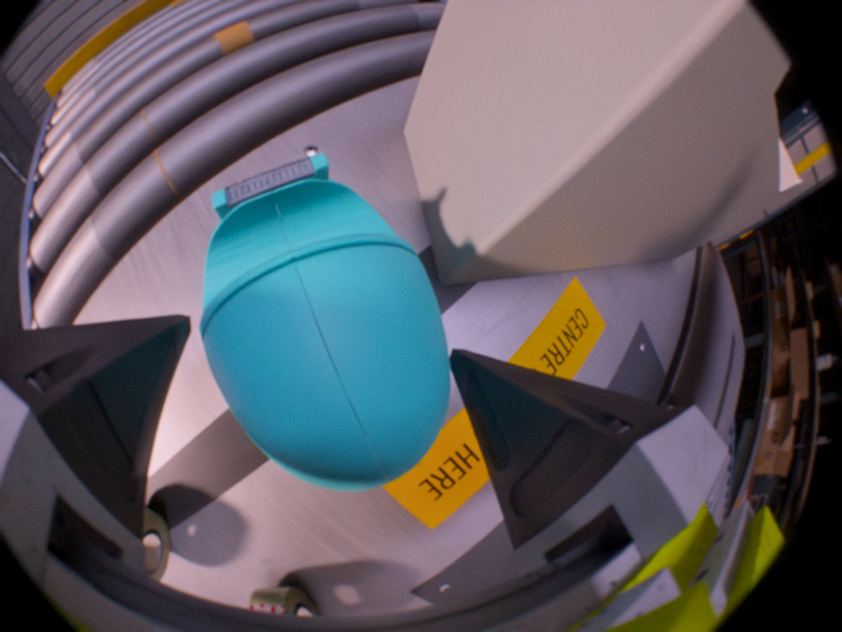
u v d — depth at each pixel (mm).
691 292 228
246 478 115
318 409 57
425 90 130
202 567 90
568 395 58
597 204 78
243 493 112
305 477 65
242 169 150
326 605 99
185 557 89
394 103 180
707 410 185
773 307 546
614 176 61
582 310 167
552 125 59
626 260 171
